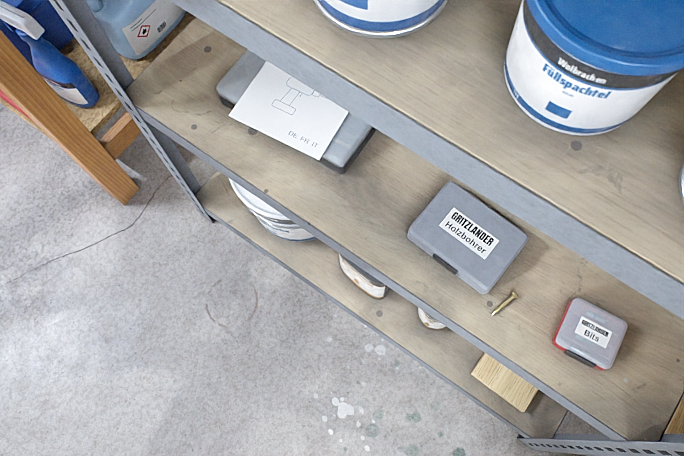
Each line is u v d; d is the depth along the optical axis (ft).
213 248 4.450
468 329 2.534
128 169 4.676
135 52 4.124
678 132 1.307
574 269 2.621
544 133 1.308
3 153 4.730
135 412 4.054
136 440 3.993
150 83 2.959
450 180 2.771
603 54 1.019
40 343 4.217
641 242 1.221
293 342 4.209
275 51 1.461
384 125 1.425
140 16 3.922
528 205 1.312
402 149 2.827
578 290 2.589
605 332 2.448
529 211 1.331
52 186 4.630
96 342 4.217
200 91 2.942
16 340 4.225
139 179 4.646
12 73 2.997
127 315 4.282
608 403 2.428
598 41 1.033
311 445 3.976
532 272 2.618
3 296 4.334
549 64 1.135
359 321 4.257
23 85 3.098
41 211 4.559
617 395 2.439
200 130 2.868
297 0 1.435
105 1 3.818
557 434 3.654
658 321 2.541
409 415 4.037
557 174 1.274
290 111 2.721
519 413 3.725
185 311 4.289
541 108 1.261
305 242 4.117
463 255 2.544
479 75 1.360
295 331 4.235
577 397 2.437
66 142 3.617
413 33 1.400
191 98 2.928
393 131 1.421
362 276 3.610
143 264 4.411
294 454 3.957
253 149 2.831
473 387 3.780
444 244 2.561
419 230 2.583
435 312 2.590
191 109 2.907
